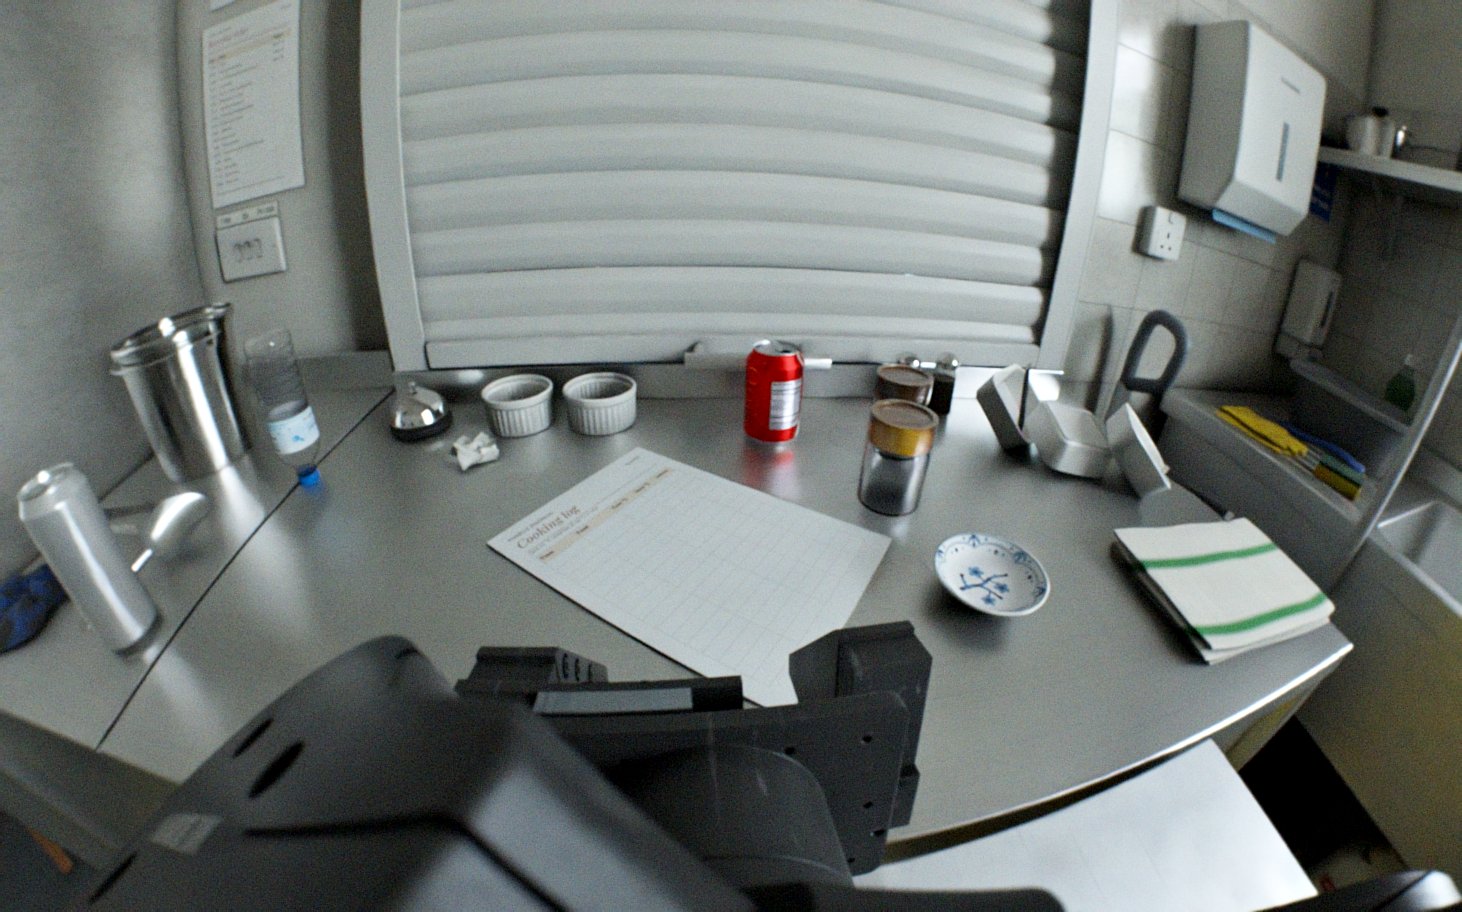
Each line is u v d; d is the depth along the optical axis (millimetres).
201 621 289
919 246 677
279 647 293
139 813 230
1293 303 841
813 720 116
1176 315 849
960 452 623
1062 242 675
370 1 407
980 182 649
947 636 369
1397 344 688
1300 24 549
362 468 517
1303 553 584
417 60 488
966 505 523
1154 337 866
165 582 310
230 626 295
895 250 676
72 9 205
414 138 532
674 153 593
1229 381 948
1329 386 681
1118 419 564
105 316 382
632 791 104
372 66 450
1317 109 529
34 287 261
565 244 619
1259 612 342
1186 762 237
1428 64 435
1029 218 671
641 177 597
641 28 524
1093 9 506
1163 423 973
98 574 211
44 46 191
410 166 544
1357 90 609
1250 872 162
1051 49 572
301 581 356
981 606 381
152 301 472
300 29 449
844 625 378
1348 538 496
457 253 601
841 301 694
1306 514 580
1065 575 428
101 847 262
